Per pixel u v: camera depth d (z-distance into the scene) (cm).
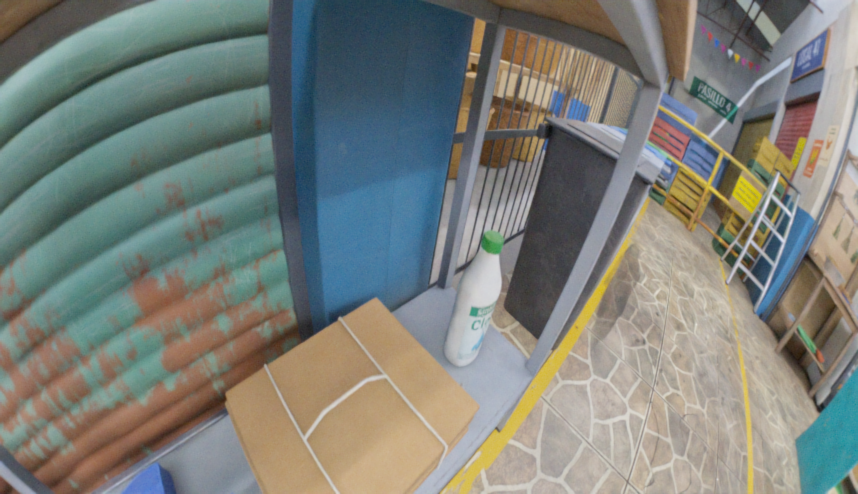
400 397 45.2
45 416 20.1
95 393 31.6
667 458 77.8
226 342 55.5
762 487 65.1
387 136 47.9
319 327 67.3
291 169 47.8
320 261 52.0
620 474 73.7
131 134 24.3
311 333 73.2
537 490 69.4
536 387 92.3
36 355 17.9
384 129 46.6
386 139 48.1
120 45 16.7
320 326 66.3
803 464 64.1
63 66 10.3
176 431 52.8
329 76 34.7
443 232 144.1
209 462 37.6
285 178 47.8
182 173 33.9
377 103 42.8
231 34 29.5
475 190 185.7
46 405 20.4
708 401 97.7
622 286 145.3
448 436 42.2
